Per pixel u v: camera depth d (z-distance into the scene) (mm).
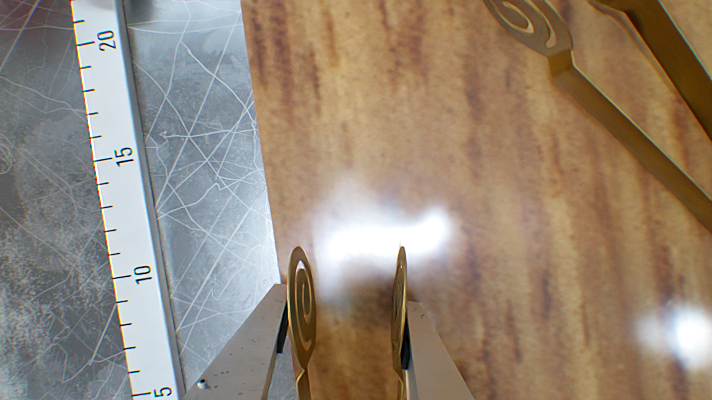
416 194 223
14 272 235
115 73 224
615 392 219
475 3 222
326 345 225
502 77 221
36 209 234
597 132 219
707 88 195
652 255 218
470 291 222
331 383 225
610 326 219
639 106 218
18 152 235
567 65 195
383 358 224
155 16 231
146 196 225
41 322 234
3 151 235
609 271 219
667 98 218
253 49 227
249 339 173
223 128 230
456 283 222
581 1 220
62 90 234
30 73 235
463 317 222
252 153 229
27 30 235
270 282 228
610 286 219
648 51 218
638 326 218
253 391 151
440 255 223
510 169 221
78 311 233
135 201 224
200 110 230
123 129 224
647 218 218
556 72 206
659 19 194
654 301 218
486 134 222
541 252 220
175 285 231
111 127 224
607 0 207
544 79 220
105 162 224
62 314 234
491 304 222
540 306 220
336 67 225
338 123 225
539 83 220
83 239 233
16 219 235
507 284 221
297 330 187
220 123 230
